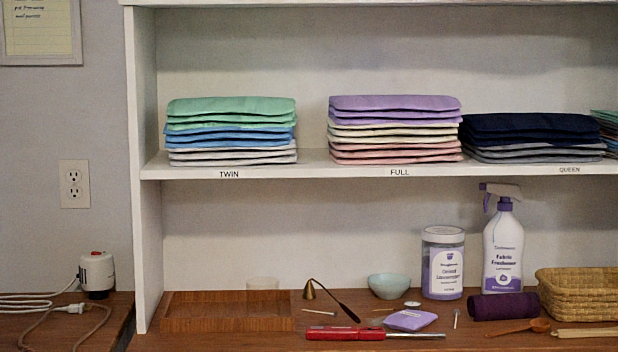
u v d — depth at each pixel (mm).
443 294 1945
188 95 1966
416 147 1780
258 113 1711
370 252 2038
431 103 1741
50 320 1843
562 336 1709
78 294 2020
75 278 1986
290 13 1940
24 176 2012
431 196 2018
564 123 1753
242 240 2026
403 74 1969
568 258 2051
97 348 1680
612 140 1806
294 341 1709
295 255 2035
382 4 1751
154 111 1916
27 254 2043
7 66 1969
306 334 1709
